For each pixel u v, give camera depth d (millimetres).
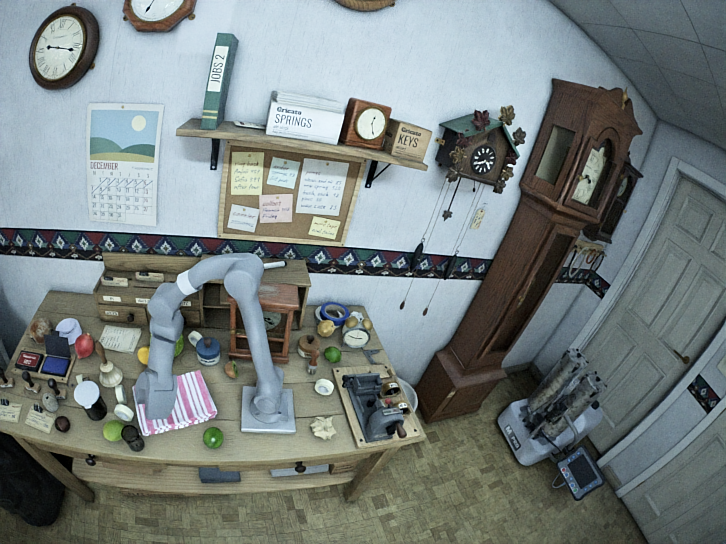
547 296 1891
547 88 1052
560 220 1189
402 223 1227
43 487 582
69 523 618
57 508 608
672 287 1402
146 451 592
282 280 1031
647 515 1057
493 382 1746
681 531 752
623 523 1135
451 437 1720
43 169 650
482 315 1535
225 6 627
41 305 783
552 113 1073
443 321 1652
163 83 694
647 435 1307
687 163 1190
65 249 823
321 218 1100
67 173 701
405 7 766
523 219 1314
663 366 1384
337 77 854
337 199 1076
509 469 1555
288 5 682
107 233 867
